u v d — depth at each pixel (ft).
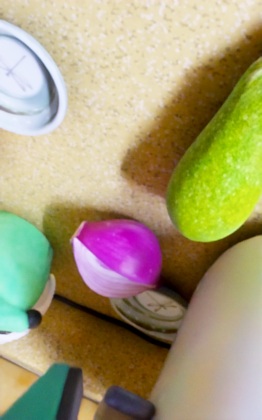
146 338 2.026
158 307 1.750
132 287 1.444
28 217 1.711
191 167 1.000
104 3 0.960
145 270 1.333
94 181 1.407
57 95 1.140
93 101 1.176
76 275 1.890
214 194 0.982
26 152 1.436
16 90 1.211
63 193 1.515
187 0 0.885
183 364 1.090
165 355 2.019
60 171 1.437
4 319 1.550
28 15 1.057
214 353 1.030
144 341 2.045
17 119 1.248
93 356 1.993
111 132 1.231
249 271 1.132
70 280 1.944
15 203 1.677
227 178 0.948
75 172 1.412
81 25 1.023
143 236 1.354
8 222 1.699
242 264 1.165
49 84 1.144
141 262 1.324
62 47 1.088
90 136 1.273
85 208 1.527
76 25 1.028
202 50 0.953
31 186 1.559
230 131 0.899
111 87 1.120
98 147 1.292
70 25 1.034
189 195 1.021
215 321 1.099
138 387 1.939
